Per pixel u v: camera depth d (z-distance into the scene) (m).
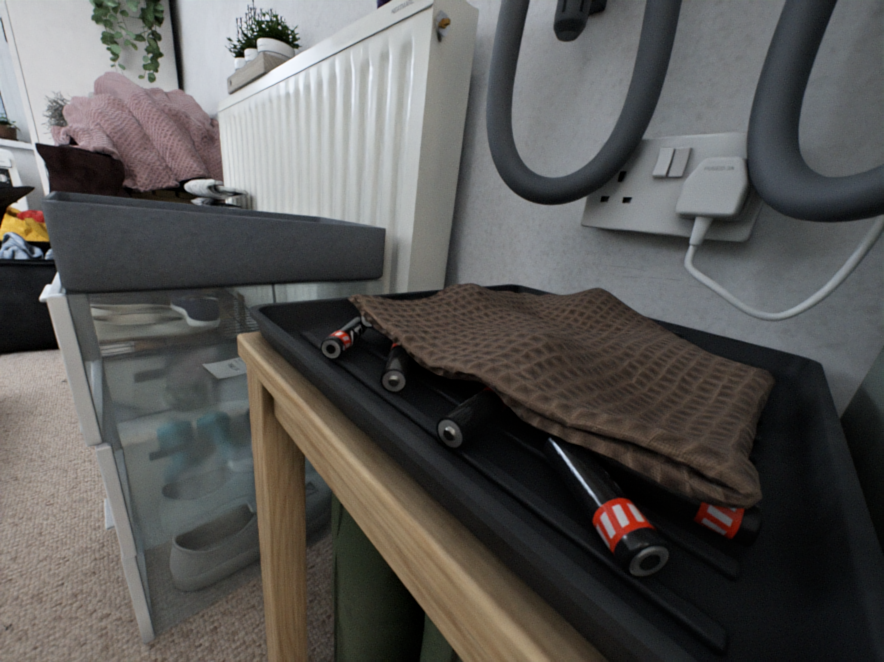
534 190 0.356
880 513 0.159
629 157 0.325
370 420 0.127
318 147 0.646
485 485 0.125
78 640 0.416
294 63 0.653
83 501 0.594
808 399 0.207
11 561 0.490
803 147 0.276
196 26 1.461
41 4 1.398
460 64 0.444
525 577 0.090
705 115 0.316
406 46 0.441
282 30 0.771
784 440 0.180
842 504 0.109
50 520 0.554
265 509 0.274
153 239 0.306
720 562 0.102
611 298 0.324
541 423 0.133
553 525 0.109
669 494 0.114
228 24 1.180
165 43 1.672
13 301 0.986
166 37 1.668
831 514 0.110
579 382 0.163
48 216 0.262
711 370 0.203
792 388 0.249
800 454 0.161
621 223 0.349
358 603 0.246
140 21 1.595
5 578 0.469
